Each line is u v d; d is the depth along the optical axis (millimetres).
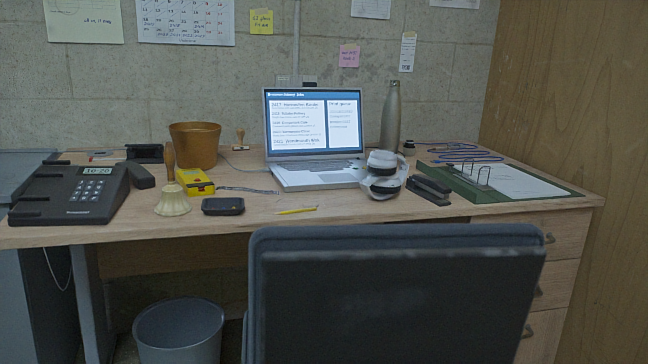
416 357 677
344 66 1650
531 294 658
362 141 1475
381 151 1150
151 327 1463
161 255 1522
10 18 1329
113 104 1481
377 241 617
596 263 1377
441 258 609
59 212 935
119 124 1505
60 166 1066
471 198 1183
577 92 1417
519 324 679
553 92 1510
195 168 1249
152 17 1426
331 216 1052
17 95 1397
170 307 1504
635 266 1255
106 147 1505
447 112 1835
